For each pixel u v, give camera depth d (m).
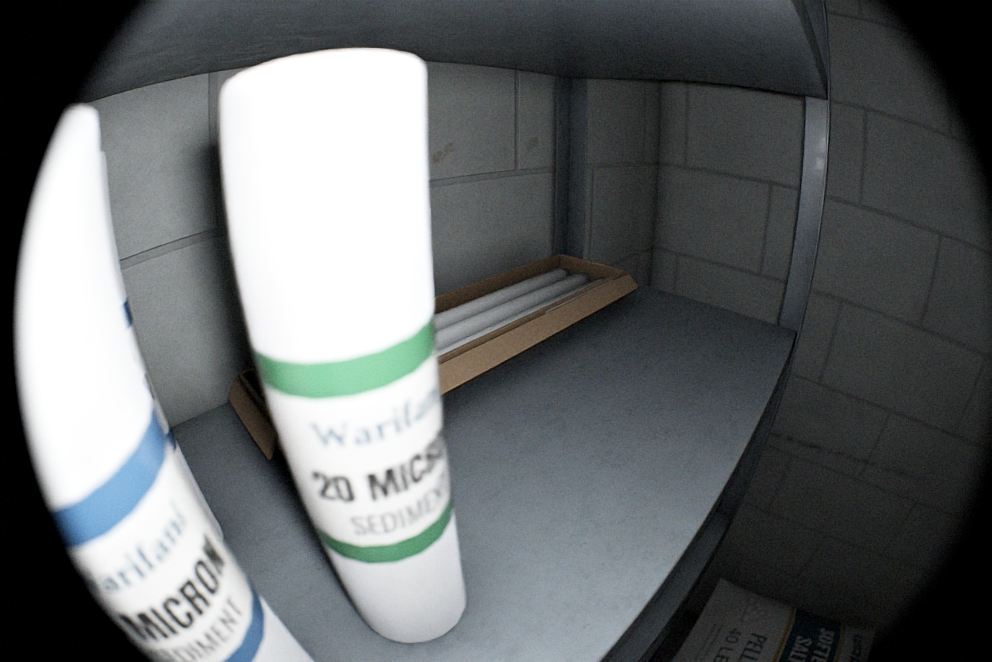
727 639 0.873
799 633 0.811
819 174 0.439
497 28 0.293
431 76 0.459
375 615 0.173
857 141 0.623
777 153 0.756
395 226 0.113
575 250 0.737
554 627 0.199
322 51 0.307
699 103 0.829
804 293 0.504
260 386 0.370
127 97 0.222
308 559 0.230
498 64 0.488
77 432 0.056
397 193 0.111
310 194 0.096
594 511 0.278
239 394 0.332
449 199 0.542
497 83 0.536
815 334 0.819
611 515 0.274
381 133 0.101
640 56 0.382
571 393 0.408
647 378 0.429
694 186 0.912
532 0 0.216
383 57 0.093
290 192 0.094
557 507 0.283
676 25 0.241
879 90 0.543
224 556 0.107
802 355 0.854
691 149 0.885
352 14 0.215
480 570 0.235
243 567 0.214
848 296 0.742
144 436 0.079
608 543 0.252
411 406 0.135
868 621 0.802
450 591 0.184
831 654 0.712
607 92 0.725
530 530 0.265
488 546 0.253
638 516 0.272
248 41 0.217
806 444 0.893
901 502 0.718
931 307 0.603
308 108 0.087
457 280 0.593
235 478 0.286
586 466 0.319
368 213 0.105
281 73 0.082
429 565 0.165
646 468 0.314
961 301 0.543
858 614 0.829
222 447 0.316
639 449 0.334
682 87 0.839
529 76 0.574
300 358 0.113
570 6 0.226
